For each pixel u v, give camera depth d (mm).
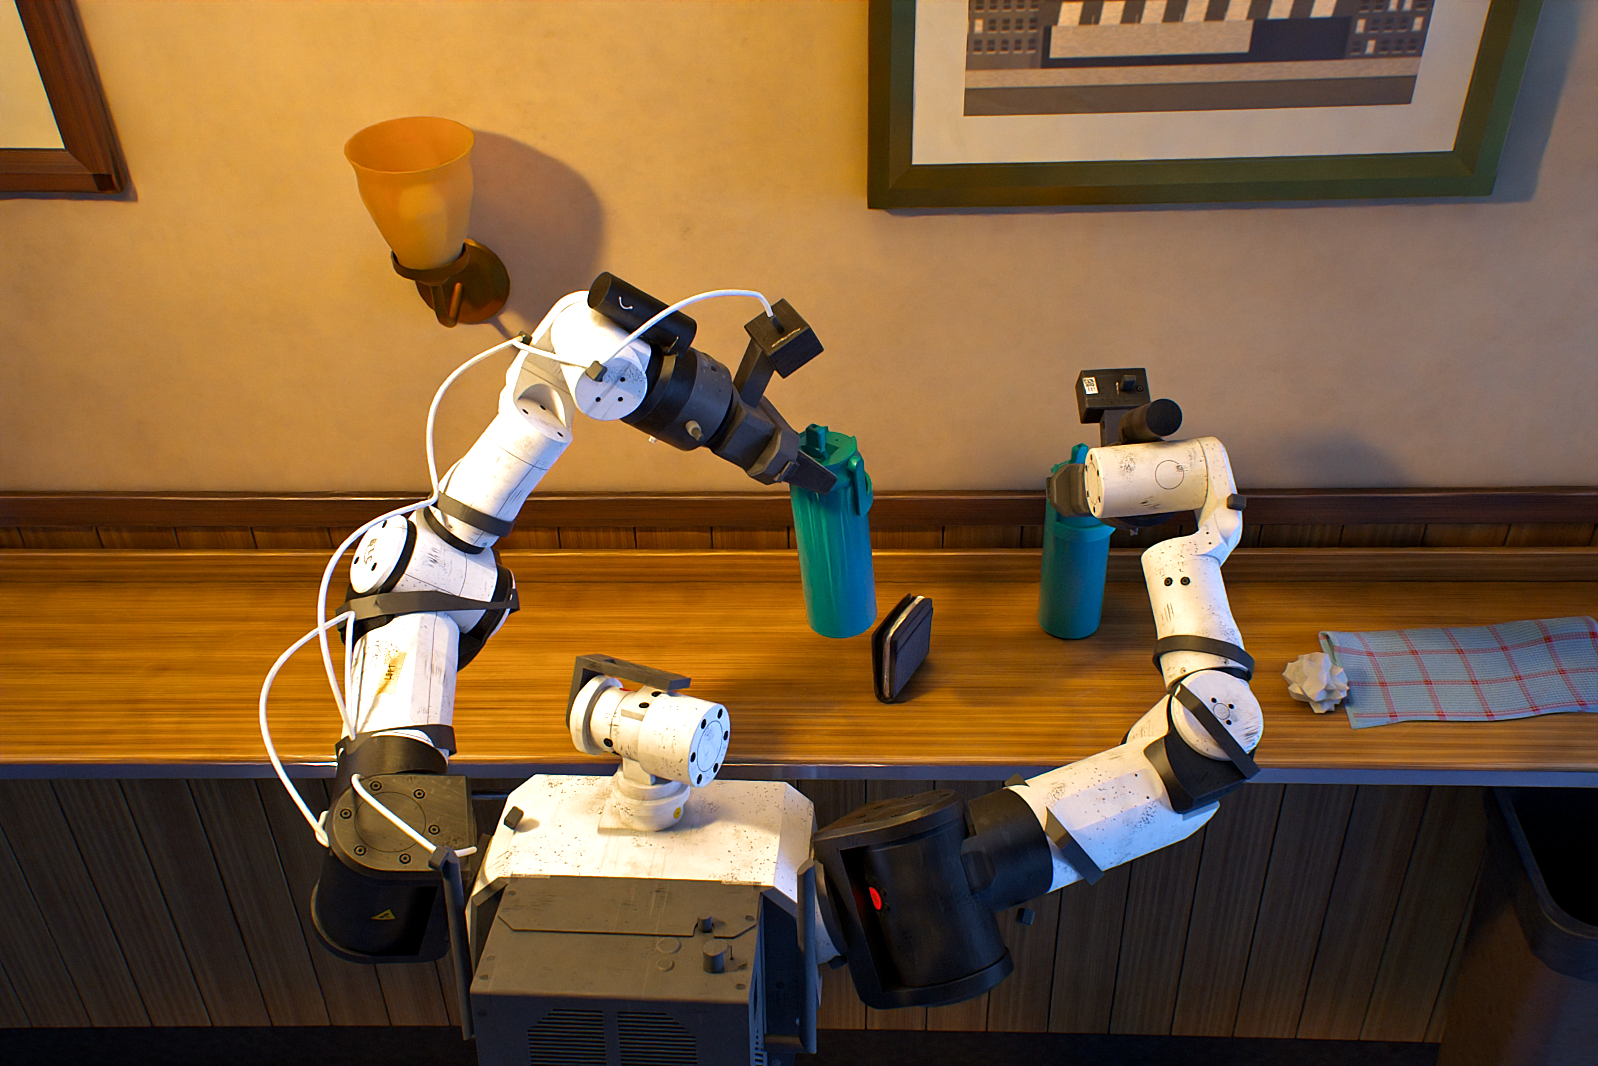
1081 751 1846
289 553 2083
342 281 1872
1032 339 1887
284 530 2093
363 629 1499
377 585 1496
